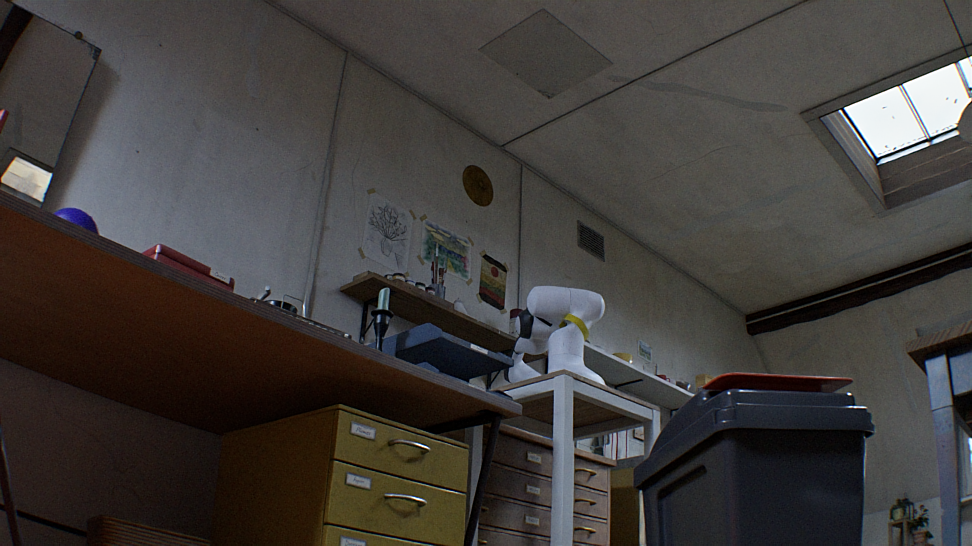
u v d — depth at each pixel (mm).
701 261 5043
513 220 3975
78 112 2405
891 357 5182
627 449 4003
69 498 2023
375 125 3451
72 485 2045
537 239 4076
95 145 2427
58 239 1312
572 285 4185
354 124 3358
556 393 2198
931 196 4152
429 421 2143
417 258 3400
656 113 3753
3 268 1439
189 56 2813
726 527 1022
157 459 2285
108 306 1571
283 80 3131
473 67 3542
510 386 2339
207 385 1995
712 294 5413
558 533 2005
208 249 2657
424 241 3460
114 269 1409
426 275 3410
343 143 3278
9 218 1250
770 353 5734
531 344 3050
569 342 2512
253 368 1845
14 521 1158
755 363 5663
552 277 4074
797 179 4154
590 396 2258
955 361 1584
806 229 4614
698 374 4941
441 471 1862
